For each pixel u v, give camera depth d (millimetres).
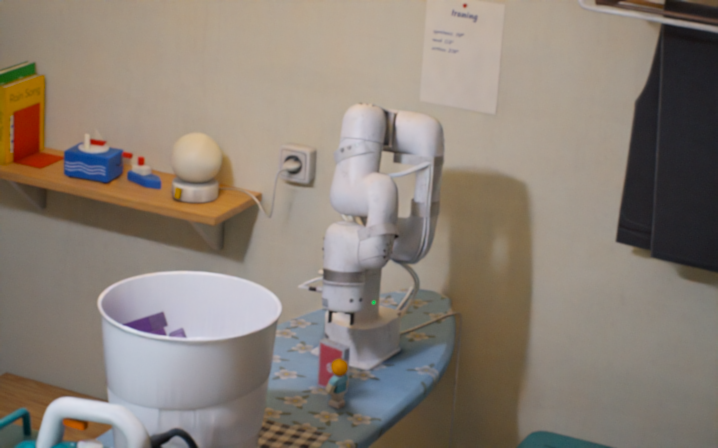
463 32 3753
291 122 3986
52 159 4185
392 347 3572
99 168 4038
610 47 3628
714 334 3694
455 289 3922
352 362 3517
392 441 4092
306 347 3586
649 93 3545
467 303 3919
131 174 4070
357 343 3505
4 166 4124
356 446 3199
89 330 4377
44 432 2648
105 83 4168
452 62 3781
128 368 2845
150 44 4088
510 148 3780
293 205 4039
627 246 3726
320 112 3948
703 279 3673
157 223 4208
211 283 3060
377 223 3307
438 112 3828
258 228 4094
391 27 3822
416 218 3433
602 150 3694
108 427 4242
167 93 4103
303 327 3682
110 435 3161
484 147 3804
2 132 4110
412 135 3409
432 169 3407
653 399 3791
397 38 3823
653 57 3524
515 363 3907
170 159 3965
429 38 3789
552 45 3680
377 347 3525
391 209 3324
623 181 3692
